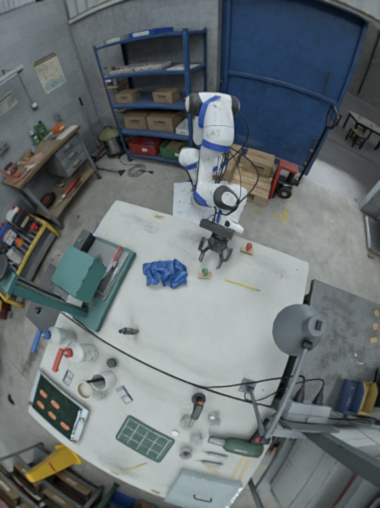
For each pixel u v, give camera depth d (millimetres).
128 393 681
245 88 1555
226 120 553
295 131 1792
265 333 741
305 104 1439
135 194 2148
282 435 420
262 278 837
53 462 685
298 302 788
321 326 373
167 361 703
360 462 125
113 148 2281
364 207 1982
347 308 761
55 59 1011
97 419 613
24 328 1493
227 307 790
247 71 1358
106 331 748
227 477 493
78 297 609
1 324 1481
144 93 1724
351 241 1868
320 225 1951
